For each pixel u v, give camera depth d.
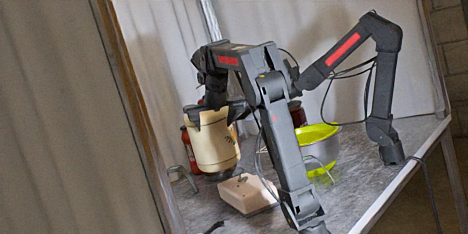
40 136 0.984
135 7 2.136
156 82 2.180
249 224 1.557
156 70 2.178
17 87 0.970
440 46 3.935
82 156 0.921
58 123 0.929
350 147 1.961
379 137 1.660
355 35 1.624
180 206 1.867
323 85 2.265
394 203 3.302
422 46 2.025
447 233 2.796
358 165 1.765
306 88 1.717
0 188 1.069
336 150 1.758
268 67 1.273
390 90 1.628
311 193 1.290
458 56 3.894
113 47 0.846
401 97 2.120
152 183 0.882
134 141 0.881
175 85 2.272
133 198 0.889
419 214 3.078
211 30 2.425
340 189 1.616
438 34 3.918
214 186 1.970
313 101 2.326
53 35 0.863
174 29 2.280
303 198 1.282
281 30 2.302
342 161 1.843
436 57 1.981
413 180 3.548
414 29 2.025
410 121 2.056
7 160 1.052
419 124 1.991
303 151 1.718
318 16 2.205
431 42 1.957
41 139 0.985
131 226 0.909
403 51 2.075
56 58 0.877
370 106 2.211
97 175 0.907
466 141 3.943
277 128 1.252
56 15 0.853
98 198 0.930
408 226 2.981
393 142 1.650
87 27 0.836
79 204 0.955
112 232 0.936
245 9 2.367
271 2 2.287
